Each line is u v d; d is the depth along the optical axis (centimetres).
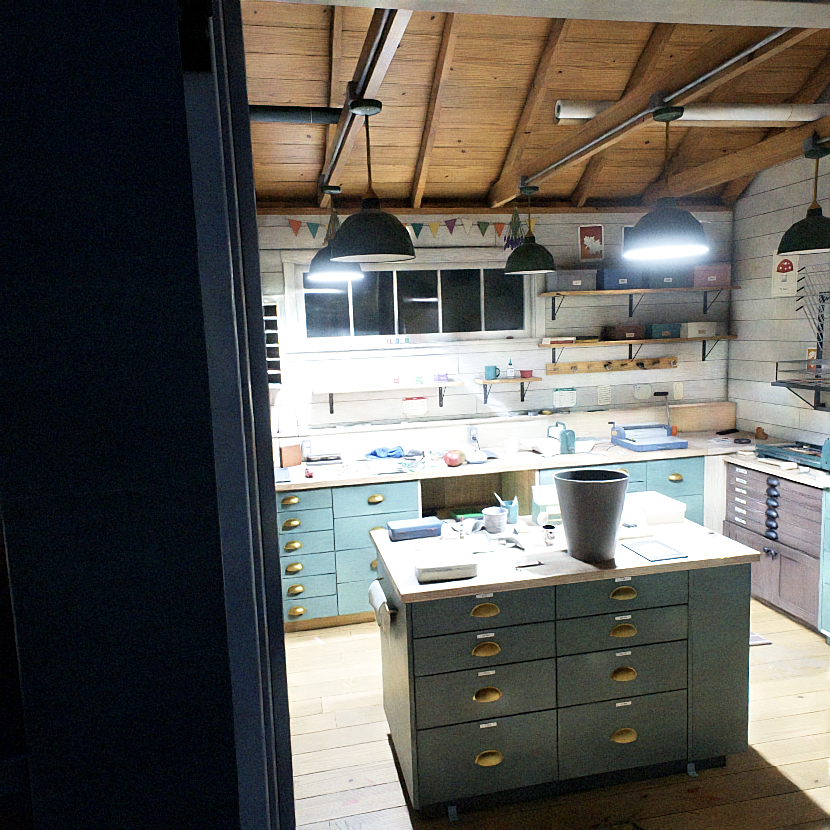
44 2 34.3
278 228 421.7
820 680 324.6
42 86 34.7
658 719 249.9
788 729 287.8
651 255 275.8
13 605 37.1
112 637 38.8
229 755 41.7
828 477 343.2
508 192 415.5
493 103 388.7
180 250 37.5
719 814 240.9
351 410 445.4
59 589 37.6
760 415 470.1
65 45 34.8
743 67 213.5
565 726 242.2
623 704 246.1
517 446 435.2
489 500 472.5
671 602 245.1
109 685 39.1
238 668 51.8
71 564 37.7
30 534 36.9
